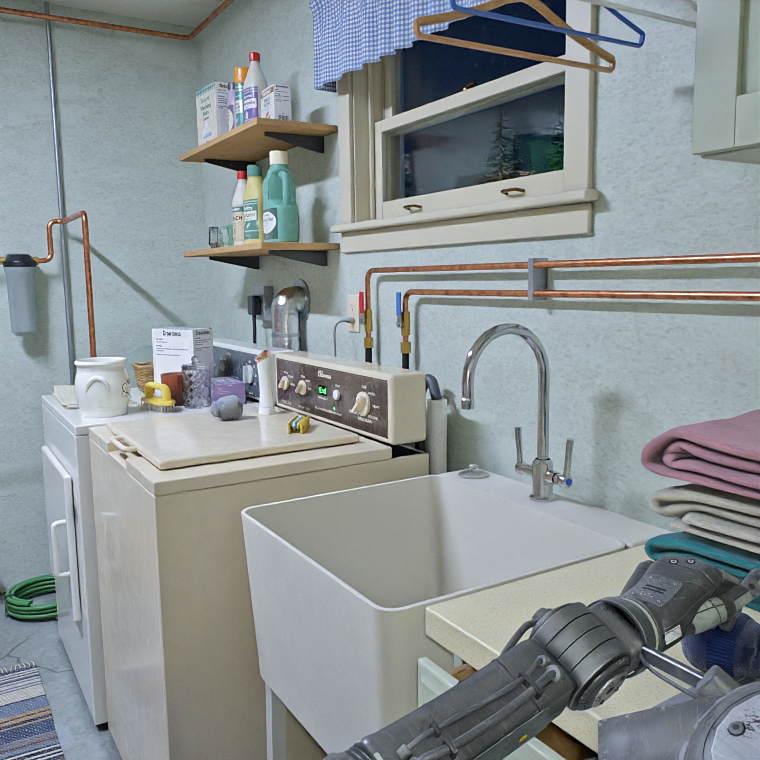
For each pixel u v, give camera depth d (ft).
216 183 10.845
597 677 1.848
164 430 6.181
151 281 11.157
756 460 2.947
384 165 7.411
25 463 10.524
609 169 4.720
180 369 8.251
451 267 5.990
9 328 10.242
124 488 5.639
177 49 11.003
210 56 10.639
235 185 10.212
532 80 5.529
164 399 7.393
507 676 1.813
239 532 5.201
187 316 11.491
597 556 3.976
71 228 10.514
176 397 7.781
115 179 10.747
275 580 4.413
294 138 7.744
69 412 7.536
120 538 5.920
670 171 4.342
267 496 5.282
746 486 2.992
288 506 5.023
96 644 7.119
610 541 4.230
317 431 6.047
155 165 11.013
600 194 4.798
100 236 10.723
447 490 5.545
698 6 2.987
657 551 3.434
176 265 11.323
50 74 10.098
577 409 5.119
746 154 3.020
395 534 5.474
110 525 6.233
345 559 5.268
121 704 6.457
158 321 11.272
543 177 5.511
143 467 5.251
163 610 4.978
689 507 3.238
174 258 11.297
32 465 10.572
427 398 6.661
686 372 4.358
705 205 4.167
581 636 1.906
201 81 11.043
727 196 4.050
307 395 7.017
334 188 7.820
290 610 4.271
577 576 3.358
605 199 4.767
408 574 5.550
